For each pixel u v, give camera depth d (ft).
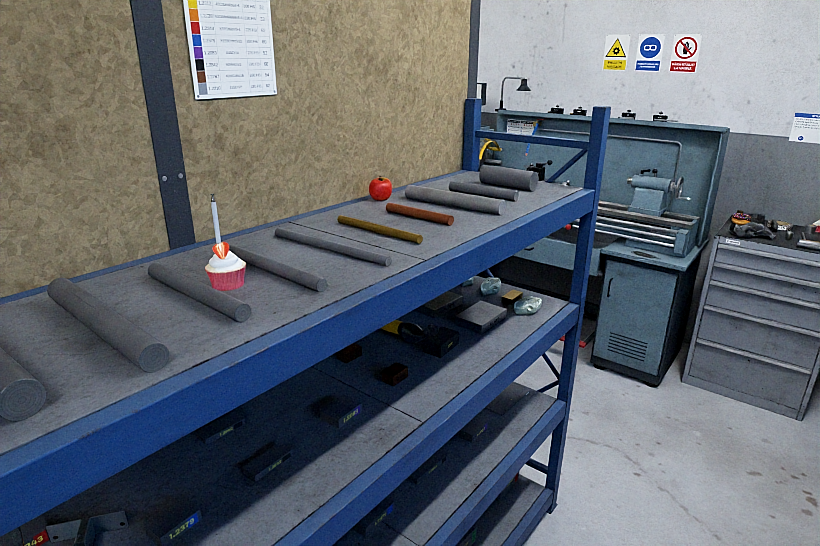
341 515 3.243
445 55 5.656
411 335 4.965
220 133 3.813
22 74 2.796
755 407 9.252
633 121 10.012
